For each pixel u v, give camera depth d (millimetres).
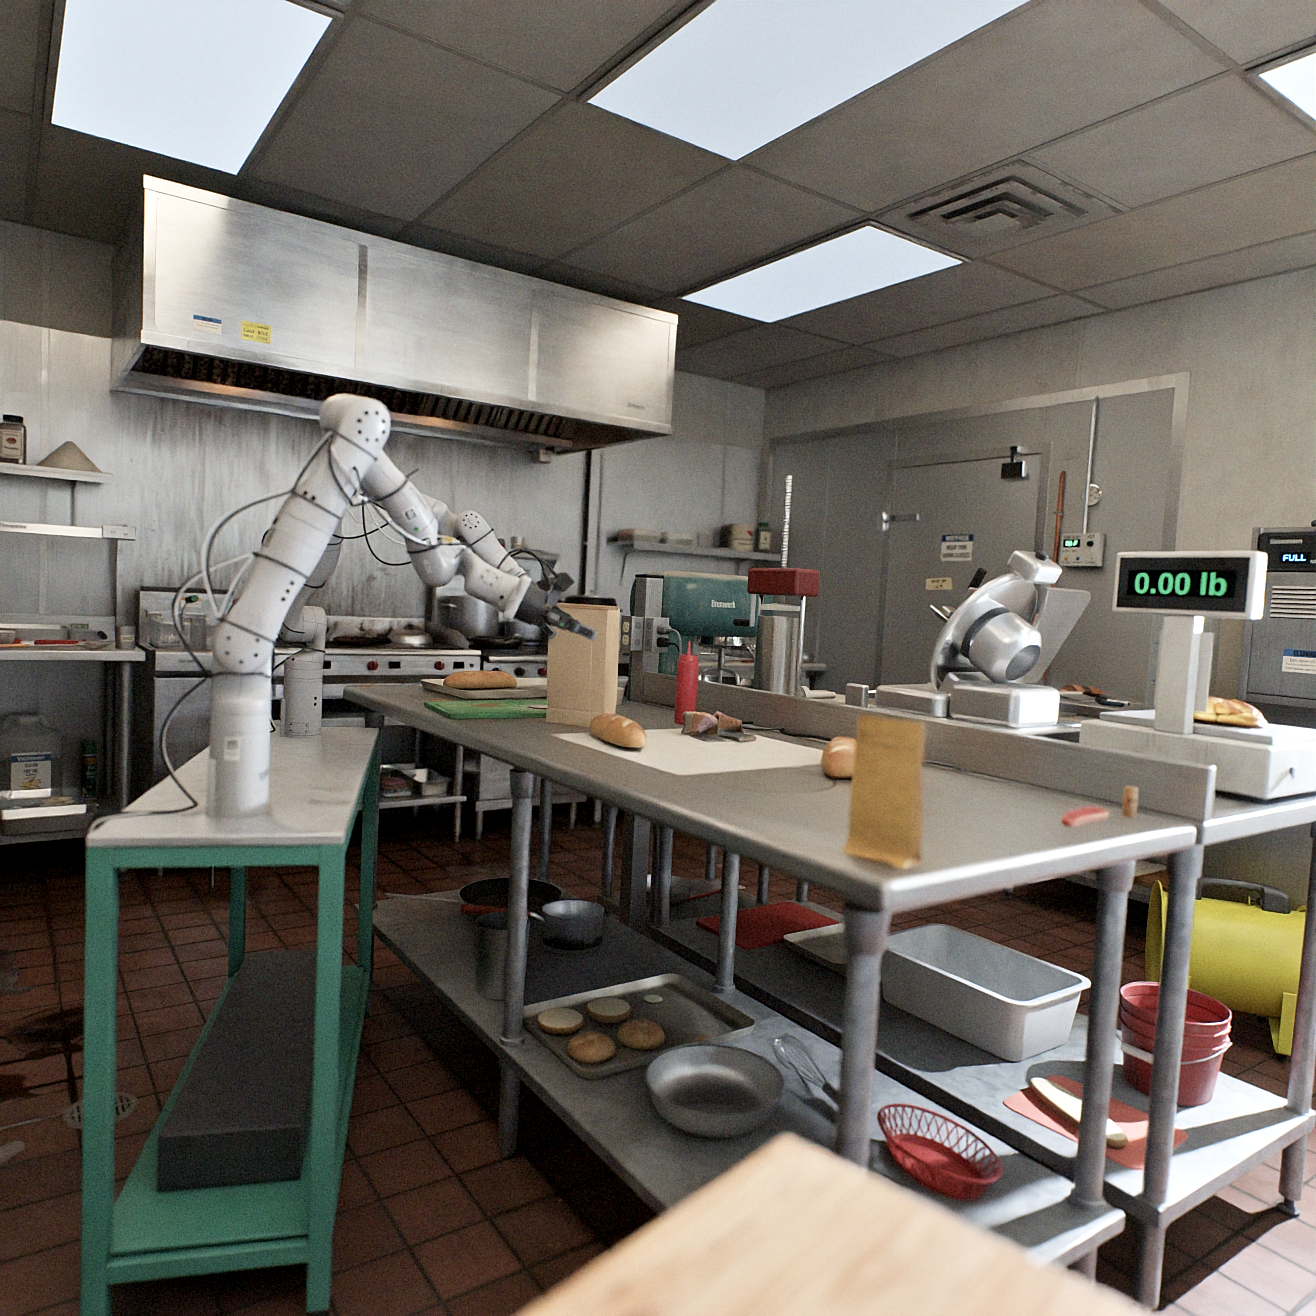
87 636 3829
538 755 1806
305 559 1570
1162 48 2300
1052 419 4515
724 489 6084
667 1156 1637
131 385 4081
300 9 2298
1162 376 4084
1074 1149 1779
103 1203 1456
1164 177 2963
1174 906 1596
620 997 2269
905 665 5237
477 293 3871
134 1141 2015
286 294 3457
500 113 2783
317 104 2787
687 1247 648
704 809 1415
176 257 3247
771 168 3044
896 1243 664
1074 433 4422
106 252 4071
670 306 4544
